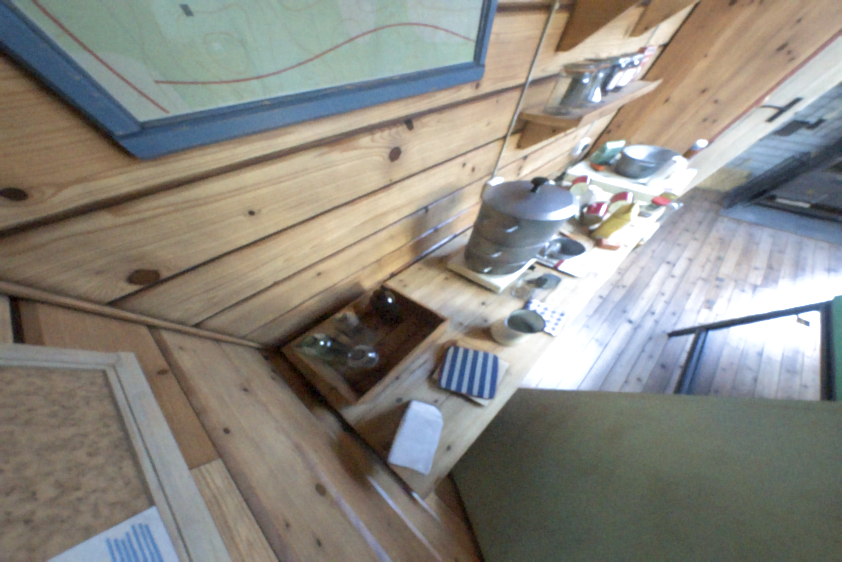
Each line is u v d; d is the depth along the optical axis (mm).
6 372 178
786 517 222
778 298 1624
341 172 417
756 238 2034
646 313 1575
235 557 184
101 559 131
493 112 582
